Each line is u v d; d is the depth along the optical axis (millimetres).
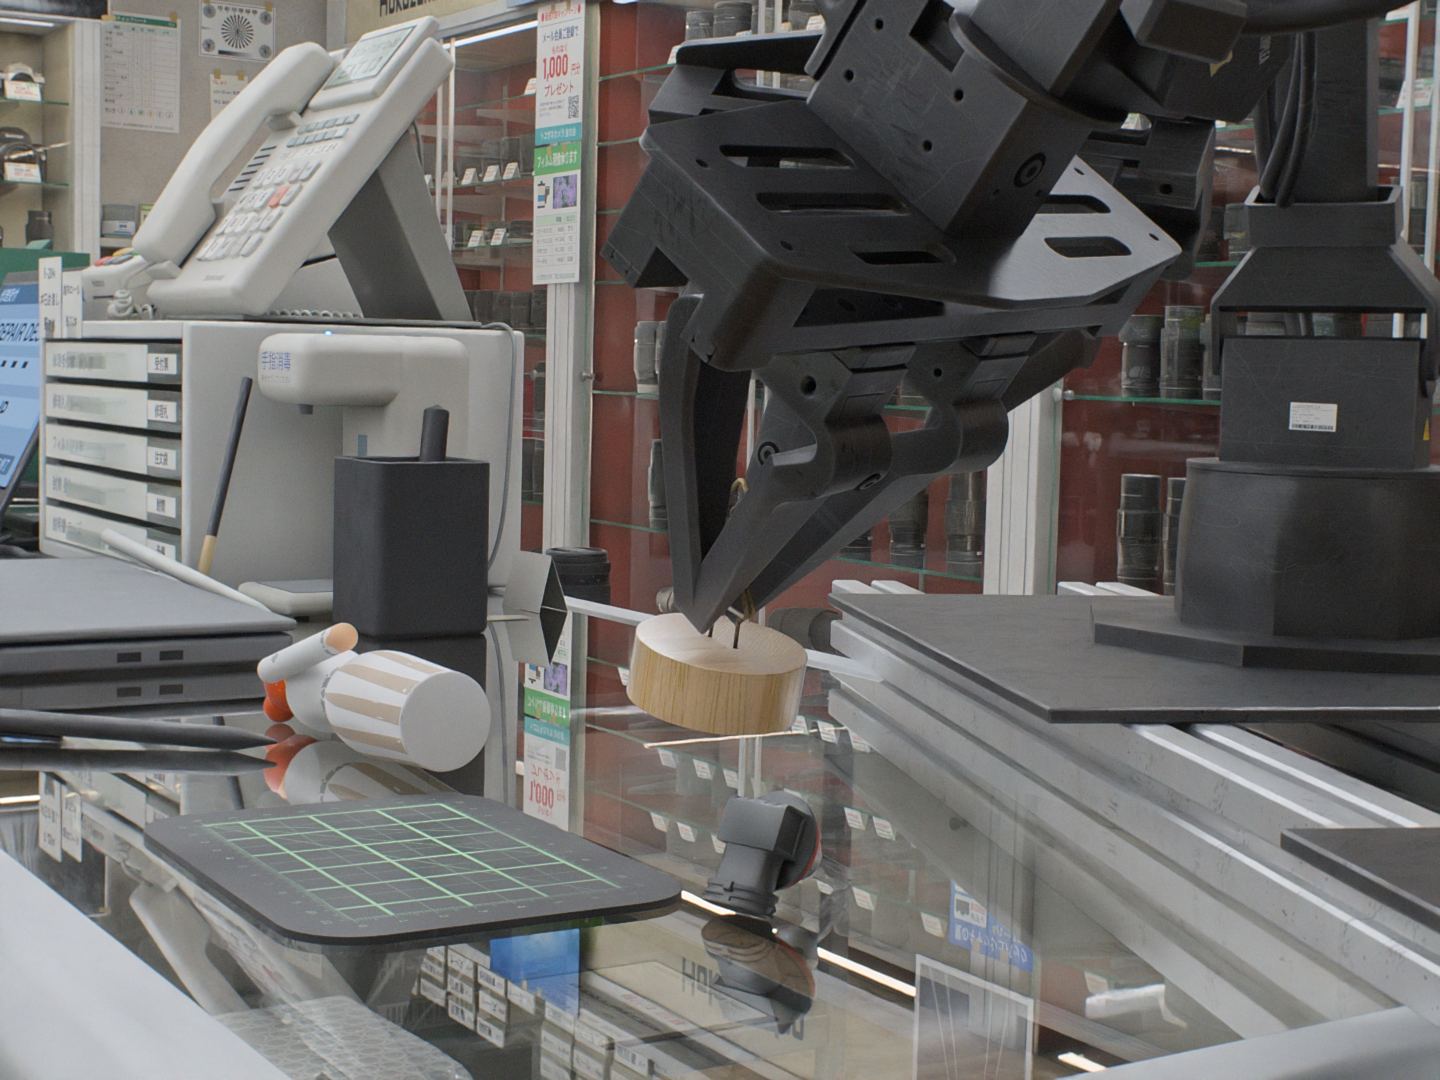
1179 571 1001
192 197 1550
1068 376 3431
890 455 438
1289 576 933
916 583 4318
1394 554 927
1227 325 1003
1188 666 897
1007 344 458
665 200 388
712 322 385
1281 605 934
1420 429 959
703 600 478
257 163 1595
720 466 467
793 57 584
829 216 401
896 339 424
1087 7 399
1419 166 3252
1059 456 3383
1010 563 3417
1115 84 414
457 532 1289
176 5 5605
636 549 4792
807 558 483
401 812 778
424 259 1531
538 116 4714
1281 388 979
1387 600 928
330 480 1474
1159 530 3315
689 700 476
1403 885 517
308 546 1470
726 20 4270
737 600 494
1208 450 3613
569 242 4608
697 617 484
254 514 1447
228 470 1387
